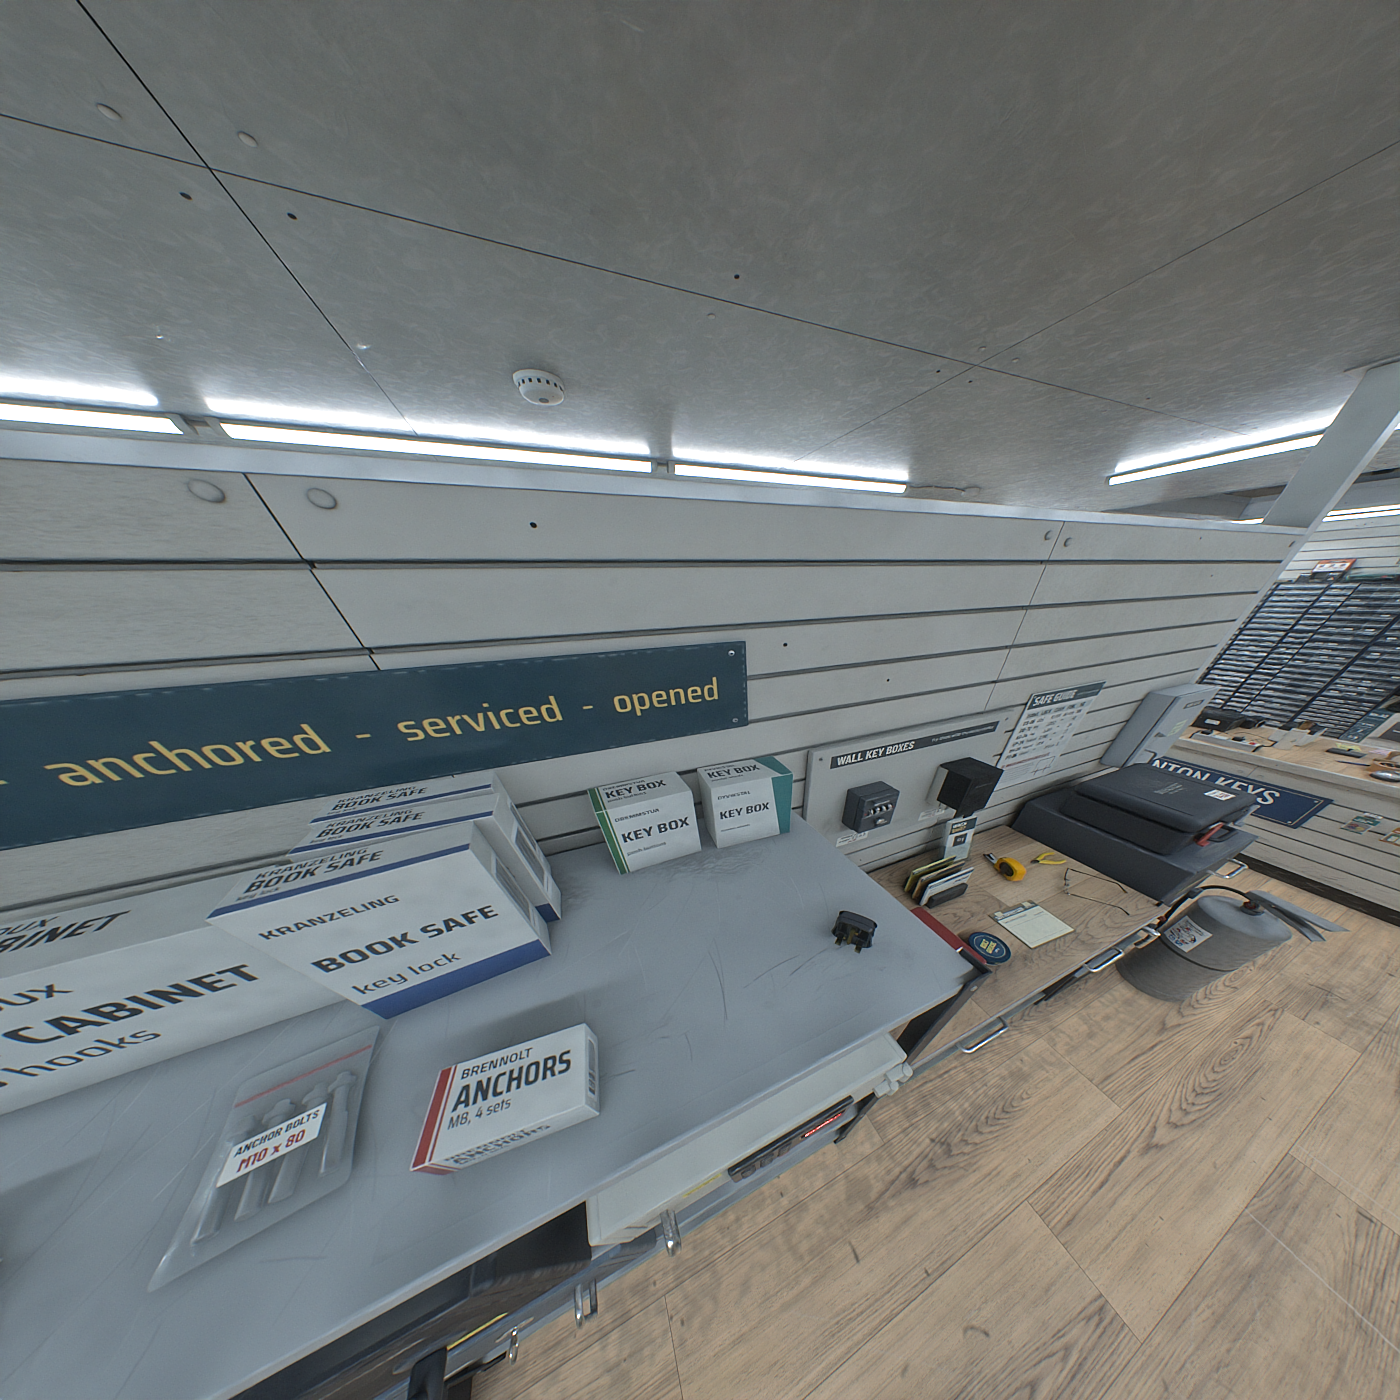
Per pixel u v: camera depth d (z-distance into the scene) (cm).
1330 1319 82.2
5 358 71.6
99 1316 22.3
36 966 27.0
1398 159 43.9
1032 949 88.9
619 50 33.3
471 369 79.3
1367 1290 85.4
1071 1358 78.9
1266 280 61.4
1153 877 102.9
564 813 59.9
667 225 49.3
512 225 48.7
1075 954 87.4
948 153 42.0
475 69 34.2
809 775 76.2
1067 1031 136.0
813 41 33.0
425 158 41.0
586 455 128.1
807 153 41.6
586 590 43.4
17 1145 29.6
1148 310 67.5
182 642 33.5
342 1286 23.1
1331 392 100.3
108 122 37.2
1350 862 178.0
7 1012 27.4
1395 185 46.8
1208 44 33.9
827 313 66.0
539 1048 31.3
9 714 31.4
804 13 31.4
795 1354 80.1
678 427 110.2
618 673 49.4
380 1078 33.1
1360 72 36.1
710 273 57.0
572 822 61.5
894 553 56.4
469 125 38.2
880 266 56.6
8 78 33.9
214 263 52.9
